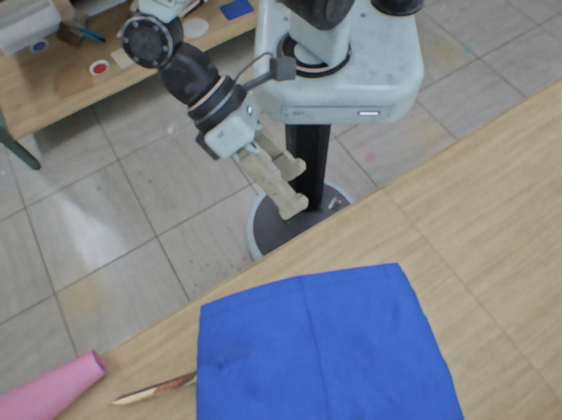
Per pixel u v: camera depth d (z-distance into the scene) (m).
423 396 0.611
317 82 0.563
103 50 1.776
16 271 1.552
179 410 0.624
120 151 1.786
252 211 1.394
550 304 0.668
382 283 0.697
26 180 1.743
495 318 0.663
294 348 0.653
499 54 1.939
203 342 0.644
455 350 0.644
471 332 0.655
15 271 1.552
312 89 0.560
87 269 1.541
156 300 1.473
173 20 0.380
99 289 1.503
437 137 1.736
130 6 1.794
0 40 1.842
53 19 1.888
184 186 1.687
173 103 1.897
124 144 1.803
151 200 1.665
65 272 1.540
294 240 0.744
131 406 0.630
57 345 1.416
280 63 0.406
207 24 1.804
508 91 1.833
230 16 1.820
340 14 0.501
